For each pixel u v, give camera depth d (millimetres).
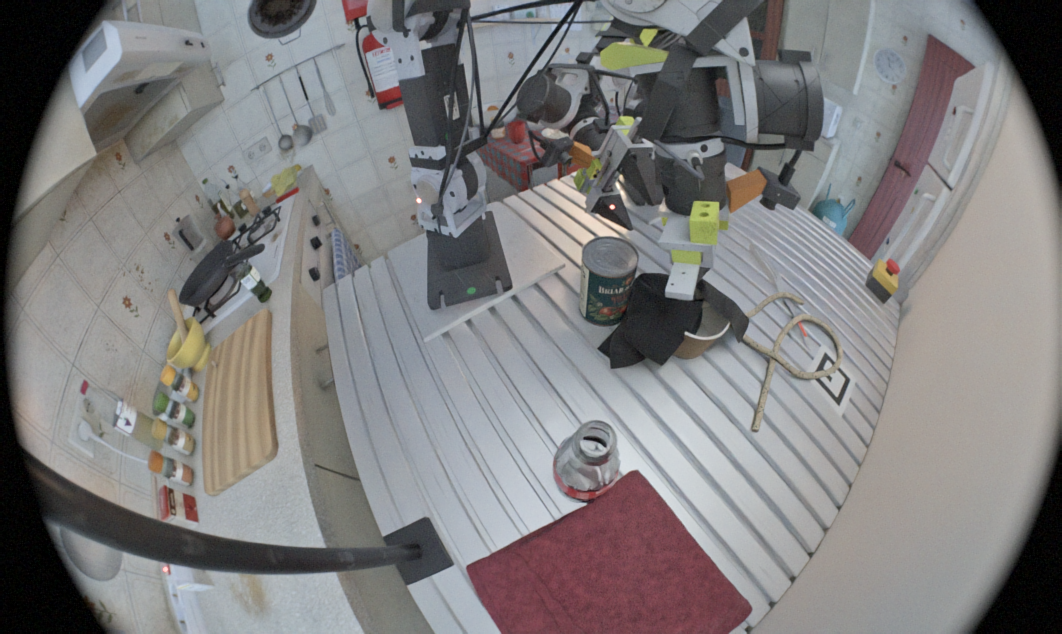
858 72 686
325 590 199
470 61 1199
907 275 337
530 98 328
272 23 495
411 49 200
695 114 161
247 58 546
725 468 267
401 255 506
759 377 328
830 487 218
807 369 321
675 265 218
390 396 351
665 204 245
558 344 384
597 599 192
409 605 292
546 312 416
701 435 294
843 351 330
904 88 513
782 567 187
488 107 1323
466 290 425
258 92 696
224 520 224
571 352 375
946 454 77
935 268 239
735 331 325
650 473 277
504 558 229
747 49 101
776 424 285
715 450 281
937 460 86
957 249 163
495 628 187
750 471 259
